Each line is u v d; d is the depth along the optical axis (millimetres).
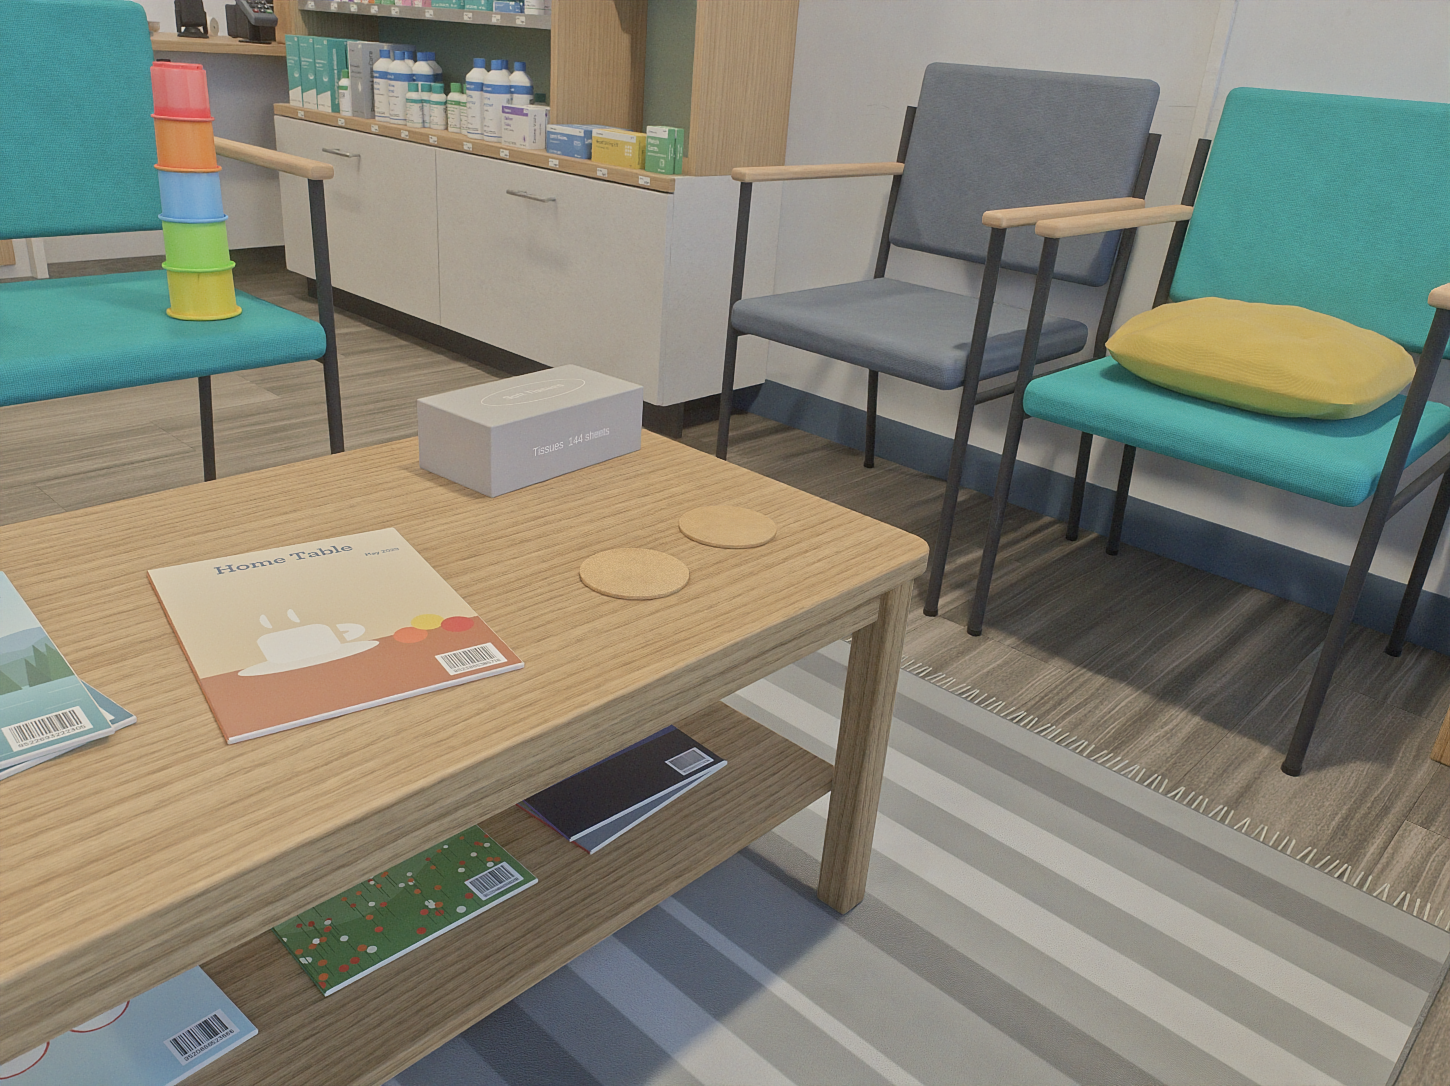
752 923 1215
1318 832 1444
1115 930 1244
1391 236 1721
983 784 1478
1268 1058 1096
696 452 1276
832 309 2008
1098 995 1155
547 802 1110
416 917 962
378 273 3277
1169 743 1611
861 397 2655
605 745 848
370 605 882
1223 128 1866
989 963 1185
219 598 875
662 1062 1042
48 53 1741
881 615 1088
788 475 2504
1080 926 1246
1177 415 1542
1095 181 2017
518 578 954
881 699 1130
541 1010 1087
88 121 1797
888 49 2377
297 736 725
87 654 797
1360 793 1531
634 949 1168
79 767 680
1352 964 1222
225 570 919
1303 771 1570
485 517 1067
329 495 1088
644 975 1137
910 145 2262
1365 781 1558
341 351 3160
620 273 2565
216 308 1634
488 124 2811
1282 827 1448
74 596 872
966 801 1441
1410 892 1348
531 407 1142
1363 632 1985
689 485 1180
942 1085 1041
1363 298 1755
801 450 2665
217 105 3669
